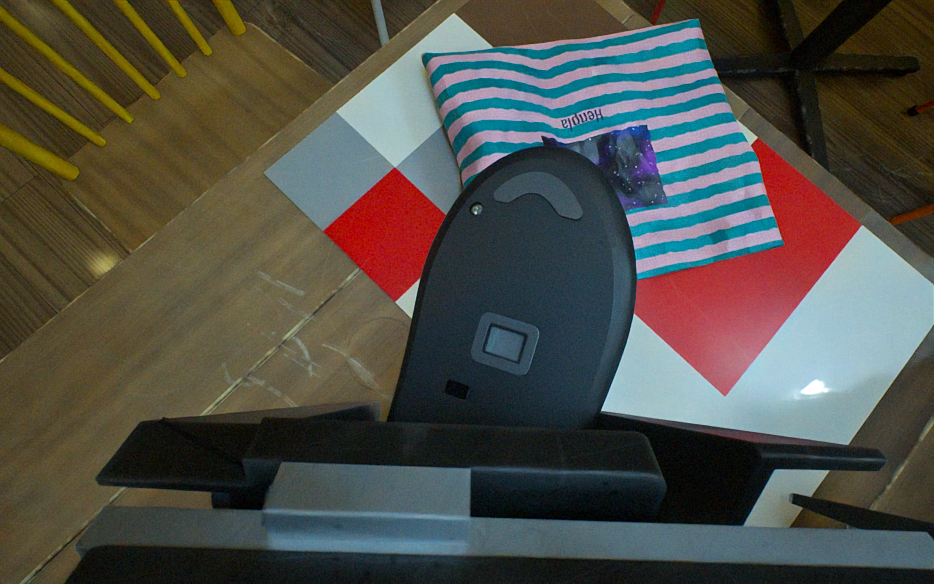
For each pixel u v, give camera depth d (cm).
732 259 41.2
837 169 129.3
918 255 42.5
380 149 41.4
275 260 38.9
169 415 35.9
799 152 44.0
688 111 42.4
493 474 5.9
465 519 5.3
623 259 14.2
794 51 127.1
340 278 38.9
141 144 71.7
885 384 39.7
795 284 41.1
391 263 39.3
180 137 72.3
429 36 44.0
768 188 42.9
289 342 37.6
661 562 5.4
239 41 76.3
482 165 37.2
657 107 42.5
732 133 41.7
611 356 13.9
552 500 6.1
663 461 10.0
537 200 14.9
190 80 74.3
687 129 42.1
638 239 40.3
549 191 14.8
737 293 40.6
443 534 5.4
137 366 36.5
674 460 9.5
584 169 14.8
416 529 5.3
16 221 112.9
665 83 43.6
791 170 43.4
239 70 75.2
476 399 14.6
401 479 5.6
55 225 113.2
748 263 41.2
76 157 70.6
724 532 5.8
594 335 14.0
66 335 36.7
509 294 14.8
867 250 42.2
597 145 42.0
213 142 72.4
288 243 39.3
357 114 41.9
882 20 140.7
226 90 74.4
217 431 6.7
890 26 140.4
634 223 40.6
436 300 15.3
